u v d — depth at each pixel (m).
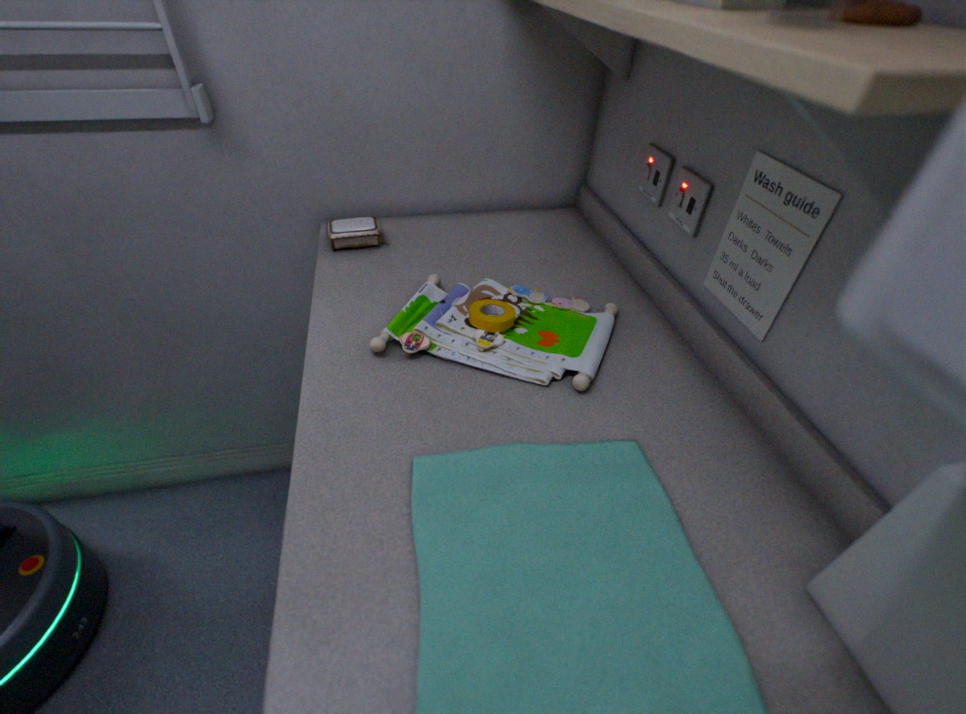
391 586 0.489
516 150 1.095
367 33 0.898
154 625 1.268
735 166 0.677
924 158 0.415
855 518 0.530
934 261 0.176
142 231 1.057
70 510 1.512
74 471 1.484
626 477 0.591
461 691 0.417
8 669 1.022
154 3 0.783
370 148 1.033
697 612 0.472
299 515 0.546
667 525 0.542
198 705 1.140
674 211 0.815
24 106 0.862
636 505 0.562
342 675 0.428
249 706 1.141
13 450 1.393
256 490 1.585
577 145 1.114
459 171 1.102
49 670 1.110
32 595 1.074
